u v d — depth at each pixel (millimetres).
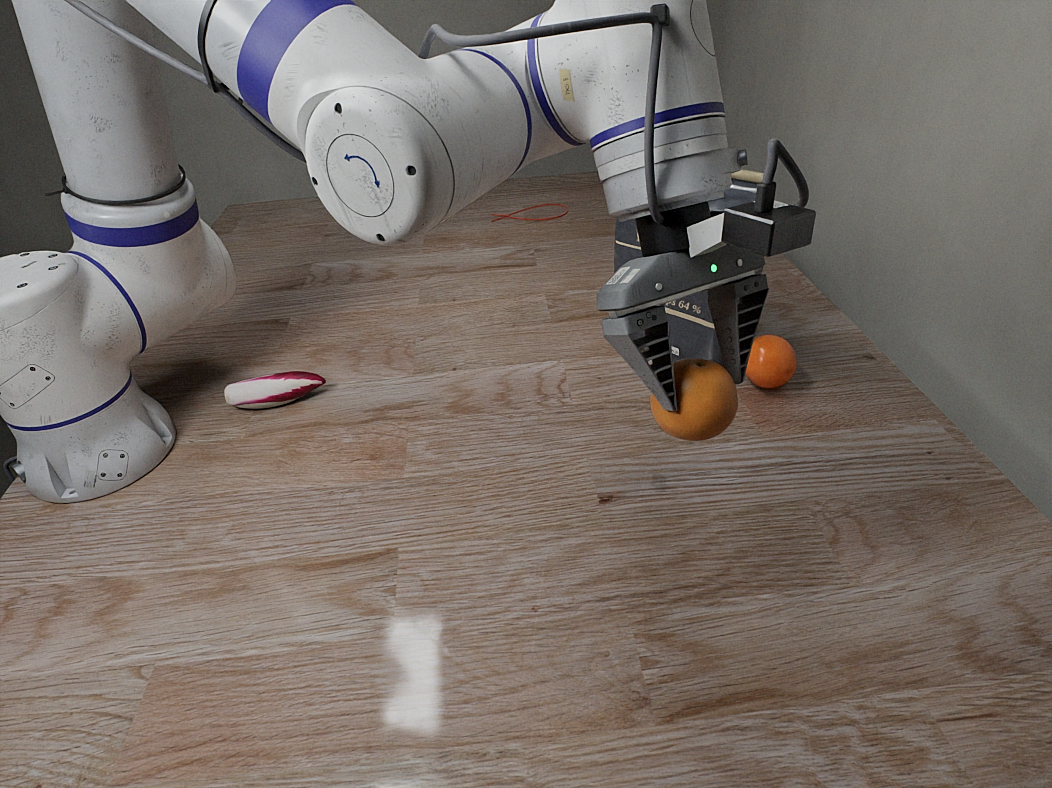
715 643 639
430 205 401
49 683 643
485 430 929
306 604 705
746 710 583
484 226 1550
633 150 454
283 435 947
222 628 685
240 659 654
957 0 1063
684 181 453
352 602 704
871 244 1385
